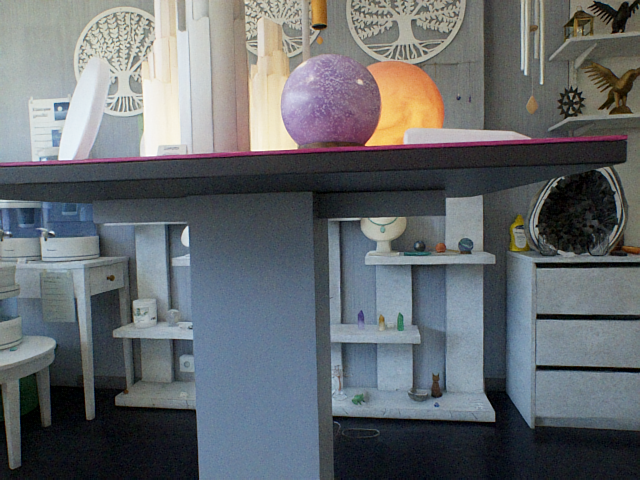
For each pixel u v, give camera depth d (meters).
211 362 0.633
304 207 0.601
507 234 2.241
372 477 1.551
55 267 2.032
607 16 2.011
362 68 0.462
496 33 2.194
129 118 2.337
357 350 2.233
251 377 0.626
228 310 0.625
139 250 2.329
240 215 0.615
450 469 1.589
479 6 2.058
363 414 2.002
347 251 2.212
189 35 0.538
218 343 0.630
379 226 1.970
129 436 1.886
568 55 2.073
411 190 0.625
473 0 2.060
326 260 0.721
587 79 2.147
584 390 1.837
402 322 2.040
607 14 2.119
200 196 0.621
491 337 2.281
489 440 1.786
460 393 2.127
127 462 1.683
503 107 2.209
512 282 2.128
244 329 0.623
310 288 0.606
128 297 2.367
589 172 1.898
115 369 2.433
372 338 1.976
